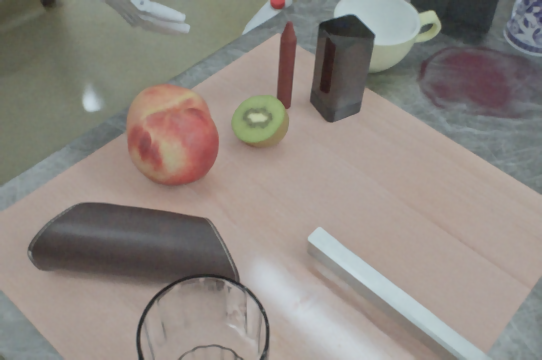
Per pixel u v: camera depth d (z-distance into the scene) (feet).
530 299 1.734
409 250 1.802
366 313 1.663
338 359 1.574
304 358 1.570
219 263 1.562
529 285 1.752
